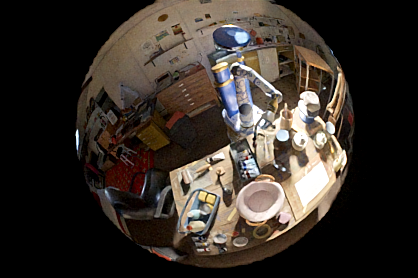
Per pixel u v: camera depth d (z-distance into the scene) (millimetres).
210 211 486
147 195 983
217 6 1151
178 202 650
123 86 1601
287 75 2252
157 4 483
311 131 618
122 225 846
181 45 1692
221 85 914
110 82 1474
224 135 1825
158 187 1027
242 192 498
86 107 1265
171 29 1359
